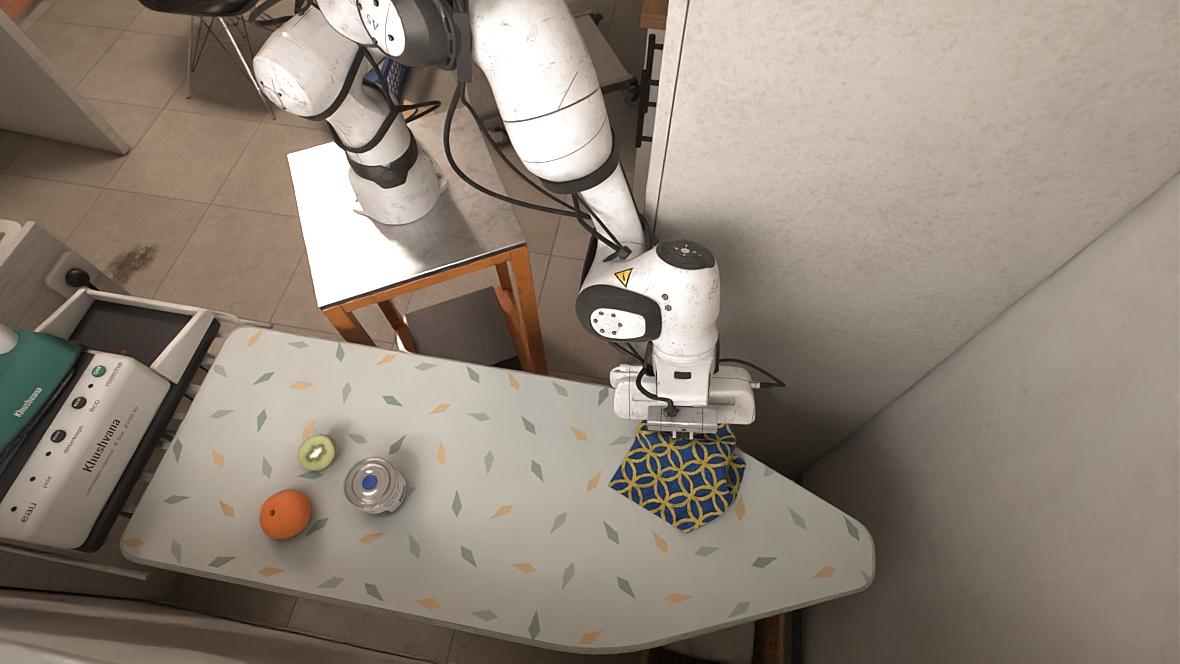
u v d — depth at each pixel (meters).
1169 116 0.564
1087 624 0.648
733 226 0.818
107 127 2.315
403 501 0.895
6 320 1.108
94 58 2.704
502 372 1.005
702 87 0.630
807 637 1.486
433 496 0.907
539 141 0.608
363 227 1.110
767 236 0.824
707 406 0.830
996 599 0.803
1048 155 0.626
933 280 0.842
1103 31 0.508
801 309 0.968
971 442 0.918
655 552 0.868
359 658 1.266
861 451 1.334
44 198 2.315
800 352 1.094
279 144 2.448
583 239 2.216
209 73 2.655
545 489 0.911
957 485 0.937
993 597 0.810
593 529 0.883
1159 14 0.489
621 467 0.926
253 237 2.223
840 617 1.305
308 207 1.133
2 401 0.793
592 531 0.882
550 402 0.979
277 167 2.388
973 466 0.903
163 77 2.643
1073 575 0.678
